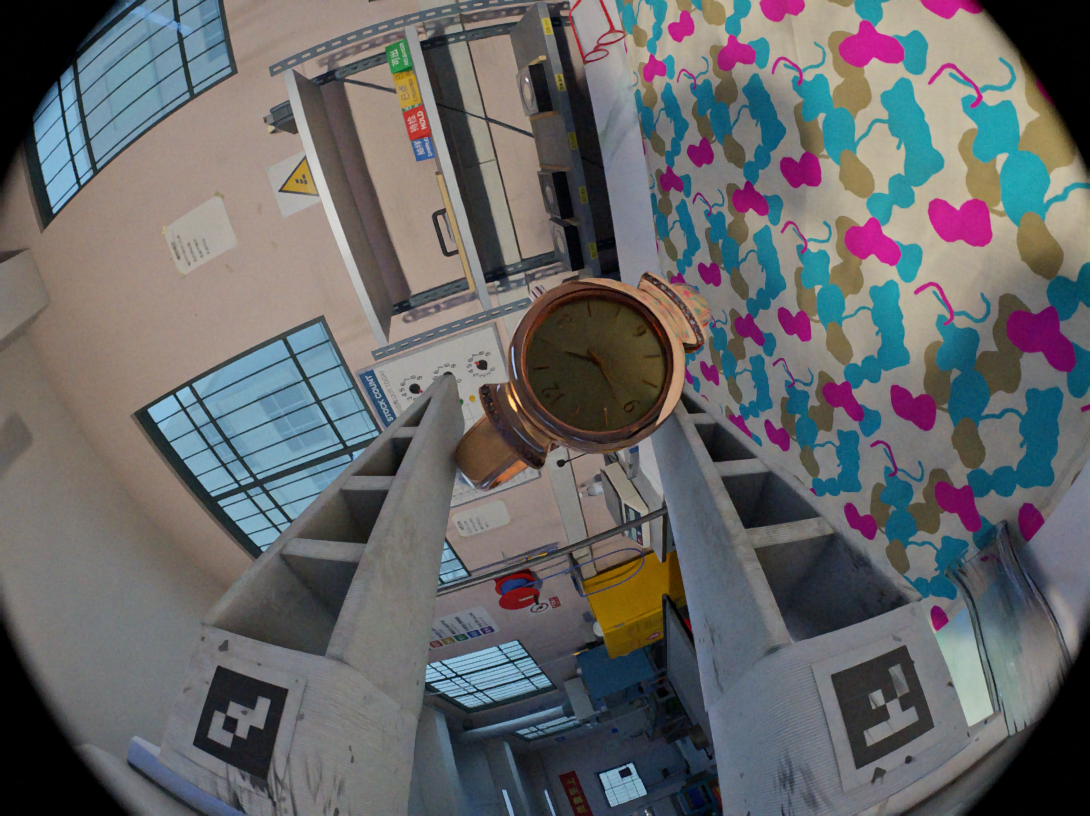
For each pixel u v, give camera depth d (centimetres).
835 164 25.8
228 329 131.3
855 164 23.7
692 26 31.5
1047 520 13.1
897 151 19.2
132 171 82.8
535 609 297.3
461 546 233.2
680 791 379.8
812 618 5.3
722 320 54.0
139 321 113.0
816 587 5.2
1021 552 15.5
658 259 65.5
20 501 68.0
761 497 6.4
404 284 146.7
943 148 15.3
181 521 167.0
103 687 74.9
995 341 16.8
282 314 136.7
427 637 6.3
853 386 33.7
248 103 91.0
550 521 242.2
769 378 47.7
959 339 20.1
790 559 5.1
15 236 60.0
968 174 14.3
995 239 14.3
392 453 7.7
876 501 33.4
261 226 116.9
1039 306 12.3
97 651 82.8
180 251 108.1
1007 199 12.1
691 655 141.1
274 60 85.8
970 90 10.6
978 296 17.3
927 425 25.3
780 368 44.8
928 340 23.3
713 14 27.8
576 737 682.7
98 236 87.3
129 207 89.3
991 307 16.5
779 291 40.4
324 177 85.7
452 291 147.6
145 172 86.0
